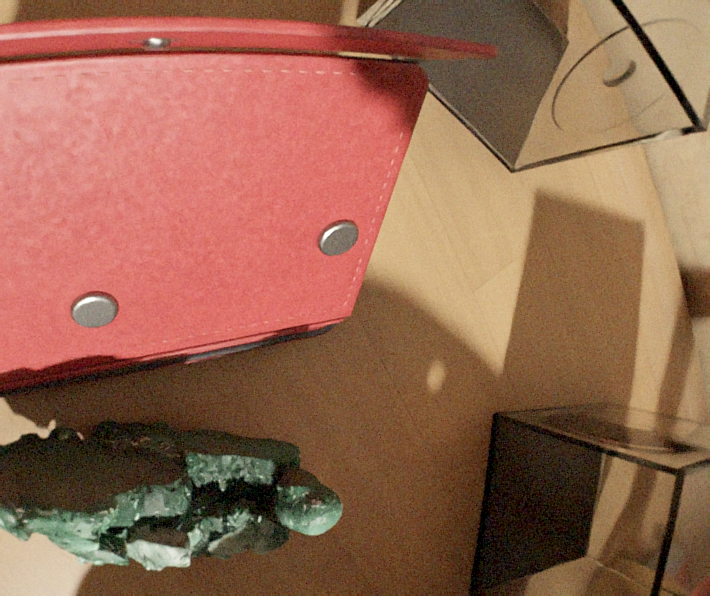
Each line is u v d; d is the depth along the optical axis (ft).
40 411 0.366
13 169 0.209
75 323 0.300
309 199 0.311
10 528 0.247
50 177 0.222
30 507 0.253
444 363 0.551
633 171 0.715
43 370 0.316
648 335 0.747
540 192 0.614
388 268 0.513
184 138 0.242
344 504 0.500
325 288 0.387
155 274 0.301
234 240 0.310
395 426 0.525
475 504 0.585
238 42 0.202
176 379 0.419
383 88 0.271
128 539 0.300
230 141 0.256
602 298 0.682
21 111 0.192
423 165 0.529
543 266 0.620
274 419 0.462
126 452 0.332
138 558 0.290
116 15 0.377
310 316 0.406
